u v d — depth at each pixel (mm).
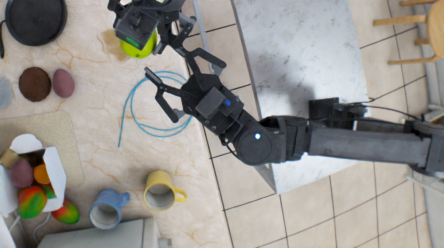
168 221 825
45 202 674
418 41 1667
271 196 1669
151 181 755
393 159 421
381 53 1701
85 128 833
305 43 829
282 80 826
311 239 1658
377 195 1668
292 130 488
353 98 824
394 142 424
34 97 825
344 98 824
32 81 829
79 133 833
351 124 670
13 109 834
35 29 826
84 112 835
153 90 838
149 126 833
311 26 831
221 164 1675
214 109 439
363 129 610
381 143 434
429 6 1572
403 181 1671
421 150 402
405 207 1664
